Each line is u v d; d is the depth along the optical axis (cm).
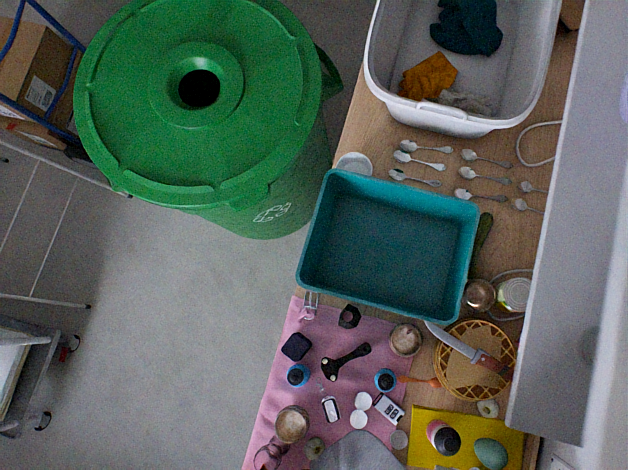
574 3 129.0
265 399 111.2
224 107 130.3
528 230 119.7
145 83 133.4
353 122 126.1
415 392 111.7
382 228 119.5
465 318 111.6
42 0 236.8
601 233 68.7
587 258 68.0
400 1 118.8
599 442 27.6
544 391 64.2
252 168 127.2
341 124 222.3
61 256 209.7
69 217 213.4
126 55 135.3
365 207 120.7
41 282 207.4
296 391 111.2
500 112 120.5
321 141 169.0
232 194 126.6
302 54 134.7
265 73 134.0
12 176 217.6
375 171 123.2
